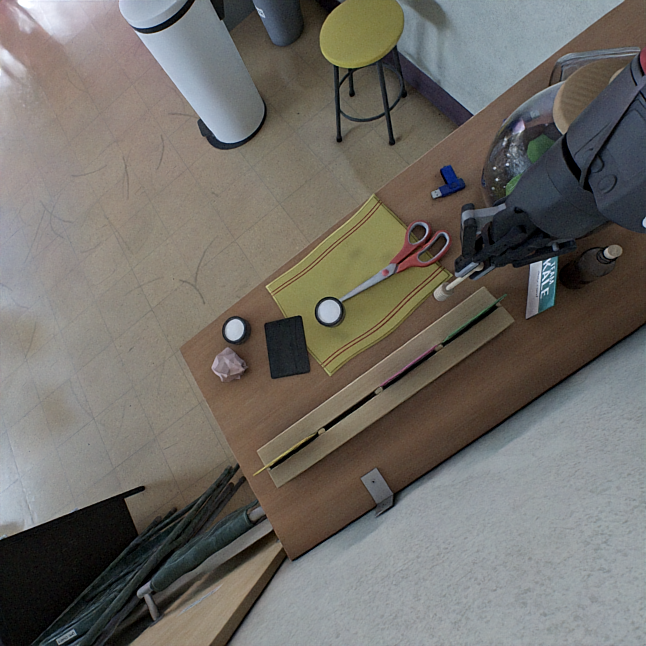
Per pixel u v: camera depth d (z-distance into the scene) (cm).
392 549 32.2
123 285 187.7
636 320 44.1
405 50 151.3
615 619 12.8
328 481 51.0
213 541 64.7
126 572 98.7
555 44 92.9
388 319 52.9
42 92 243.4
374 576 29.4
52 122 233.3
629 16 51.4
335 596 30.7
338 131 160.8
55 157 225.1
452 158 55.0
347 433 47.0
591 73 32.0
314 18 186.4
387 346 52.3
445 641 17.5
